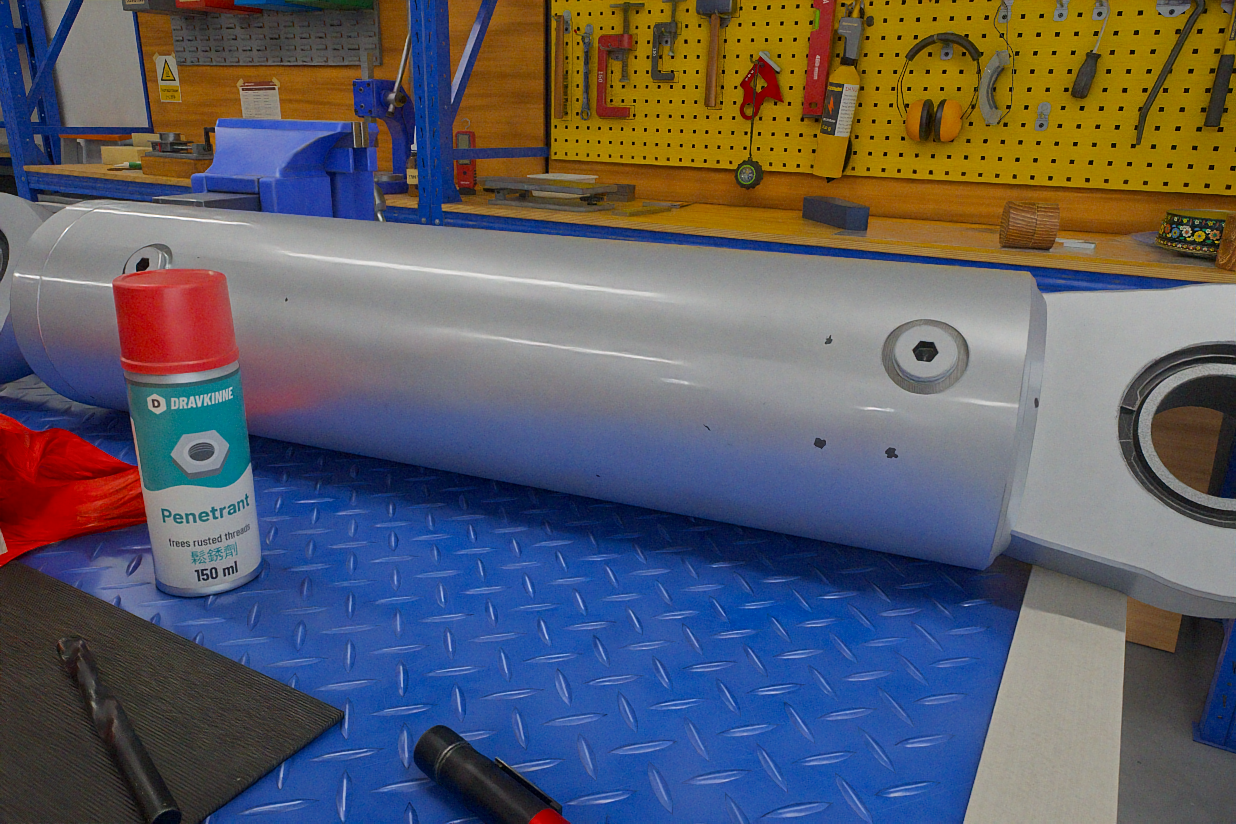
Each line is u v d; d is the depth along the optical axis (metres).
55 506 0.480
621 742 0.334
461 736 0.334
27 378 0.753
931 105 2.084
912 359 0.402
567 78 2.587
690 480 0.458
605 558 0.473
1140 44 1.900
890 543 0.444
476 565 0.462
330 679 0.366
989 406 0.392
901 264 0.454
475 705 0.353
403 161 2.605
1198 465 2.027
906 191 2.232
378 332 0.500
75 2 3.277
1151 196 1.979
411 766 0.319
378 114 2.467
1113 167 1.984
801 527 0.459
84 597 0.415
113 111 3.846
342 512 0.518
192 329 0.388
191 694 0.349
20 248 0.683
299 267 0.529
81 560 0.456
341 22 2.971
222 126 0.950
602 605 0.428
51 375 0.617
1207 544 0.394
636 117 2.524
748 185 2.335
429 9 2.160
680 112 2.455
